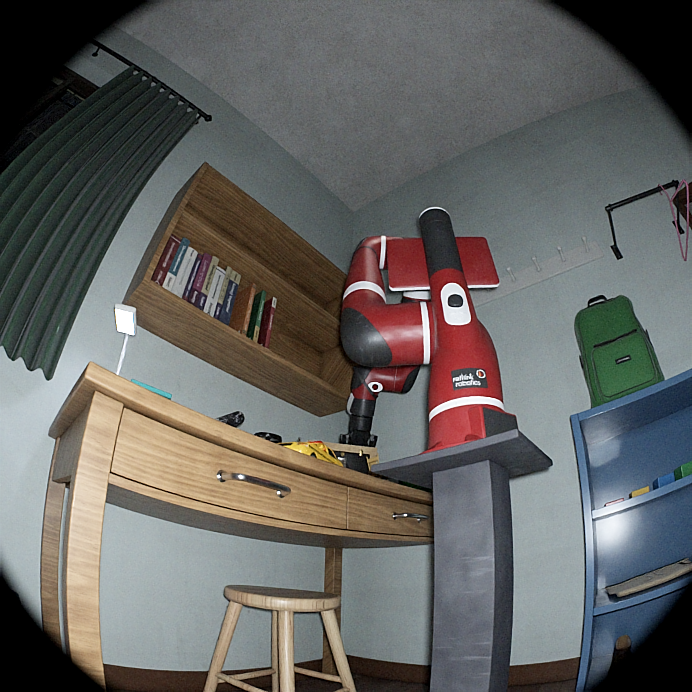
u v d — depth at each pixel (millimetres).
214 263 1168
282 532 723
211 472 544
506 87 1613
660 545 692
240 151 1752
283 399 1495
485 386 589
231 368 1289
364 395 1224
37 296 756
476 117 1843
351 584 1392
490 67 1515
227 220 1449
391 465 554
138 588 769
